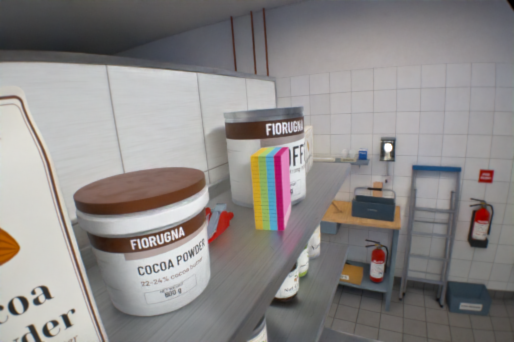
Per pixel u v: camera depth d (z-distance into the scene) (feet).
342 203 8.900
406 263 8.602
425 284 8.437
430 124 7.285
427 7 6.512
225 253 1.145
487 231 6.976
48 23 7.238
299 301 2.088
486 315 6.825
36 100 0.903
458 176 7.047
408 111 7.478
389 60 7.355
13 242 0.456
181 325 0.761
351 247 9.395
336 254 2.699
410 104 7.404
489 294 7.475
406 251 7.908
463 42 6.337
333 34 7.871
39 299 0.498
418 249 8.306
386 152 7.745
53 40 8.923
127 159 1.286
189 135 1.675
